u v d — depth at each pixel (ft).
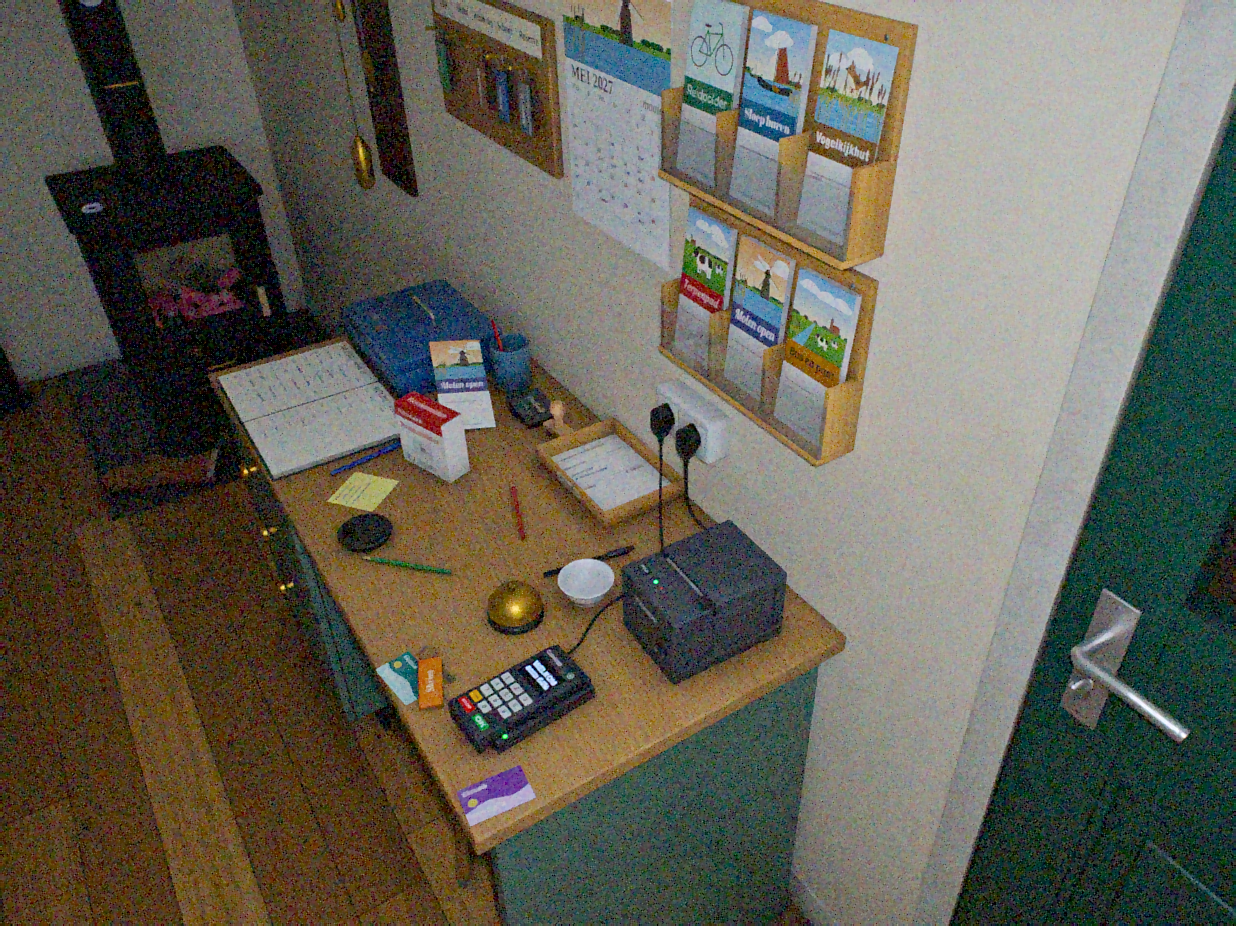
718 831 5.072
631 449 5.878
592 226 5.436
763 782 5.074
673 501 5.498
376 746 7.193
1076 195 2.866
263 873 6.420
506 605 4.664
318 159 9.886
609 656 4.578
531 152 5.637
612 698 4.378
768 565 4.470
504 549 5.204
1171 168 2.592
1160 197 2.641
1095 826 3.695
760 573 4.428
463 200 6.941
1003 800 4.093
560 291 6.081
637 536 5.263
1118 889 3.742
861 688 4.711
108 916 6.228
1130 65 2.614
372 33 7.180
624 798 4.399
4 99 10.032
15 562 8.938
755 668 4.499
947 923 4.746
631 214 4.986
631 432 5.902
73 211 9.269
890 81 3.238
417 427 5.604
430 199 7.511
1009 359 3.272
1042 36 2.794
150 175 9.841
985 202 3.142
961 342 3.424
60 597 8.555
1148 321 2.790
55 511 9.519
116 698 7.631
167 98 10.787
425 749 4.184
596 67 4.805
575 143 5.235
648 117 4.565
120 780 7.029
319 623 6.434
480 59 5.689
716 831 5.060
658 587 4.389
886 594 4.286
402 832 6.624
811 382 4.031
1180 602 3.039
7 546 9.120
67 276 11.136
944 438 3.654
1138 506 3.046
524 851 4.168
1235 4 2.345
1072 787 3.720
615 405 5.964
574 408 6.292
